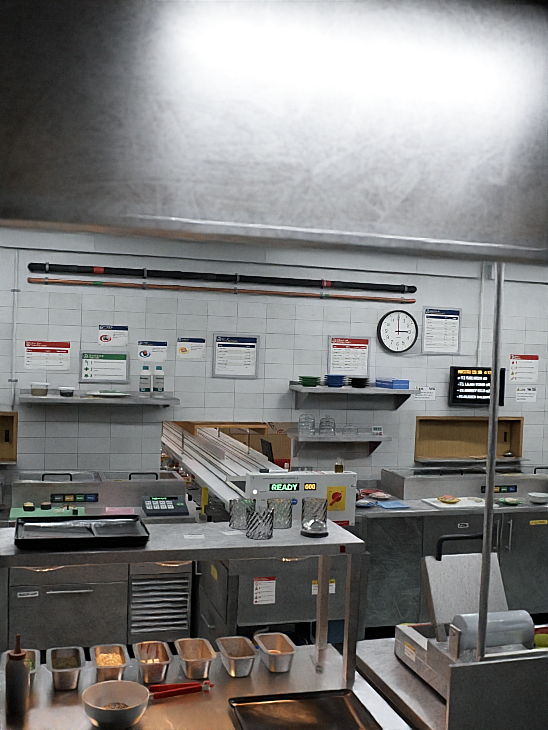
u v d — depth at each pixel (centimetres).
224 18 84.7
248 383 523.9
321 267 534.6
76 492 452.5
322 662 244.5
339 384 522.3
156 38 82.7
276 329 527.9
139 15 82.1
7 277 478.0
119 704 202.3
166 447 591.3
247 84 85.7
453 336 565.2
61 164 80.5
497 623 528.8
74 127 80.7
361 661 248.1
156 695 213.2
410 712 214.9
